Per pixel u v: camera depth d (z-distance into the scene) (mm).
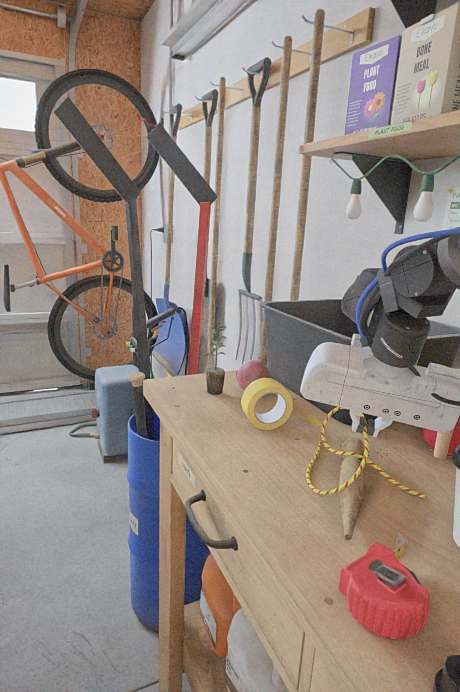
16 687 1227
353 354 582
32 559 1676
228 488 620
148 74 2827
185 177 1355
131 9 2729
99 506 1996
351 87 979
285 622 544
